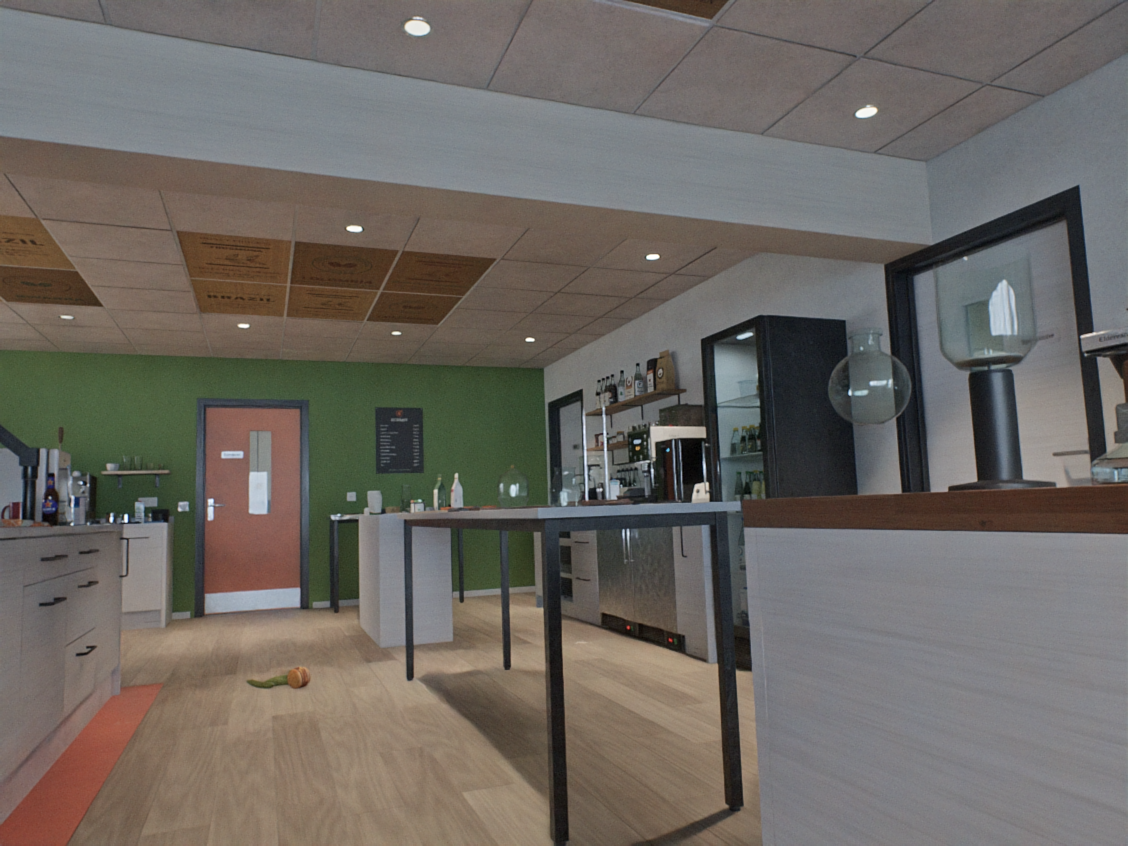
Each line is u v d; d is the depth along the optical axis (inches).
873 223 142.89
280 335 270.57
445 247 186.68
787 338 160.05
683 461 197.08
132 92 100.34
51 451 137.94
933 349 152.77
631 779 101.53
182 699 157.07
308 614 287.34
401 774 106.73
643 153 126.83
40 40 97.22
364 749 118.76
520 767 107.80
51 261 188.69
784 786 40.94
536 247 189.00
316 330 265.06
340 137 109.33
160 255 185.67
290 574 308.42
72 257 185.17
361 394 321.30
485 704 143.61
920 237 146.67
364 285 216.60
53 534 111.52
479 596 327.10
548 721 83.82
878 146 141.49
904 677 33.32
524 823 88.56
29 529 100.07
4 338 261.55
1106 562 25.41
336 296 226.46
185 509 293.31
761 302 198.06
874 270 161.59
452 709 140.85
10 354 278.91
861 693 35.70
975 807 30.04
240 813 94.88
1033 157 128.59
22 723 98.57
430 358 319.40
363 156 110.21
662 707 137.03
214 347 285.60
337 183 110.99
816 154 139.77
